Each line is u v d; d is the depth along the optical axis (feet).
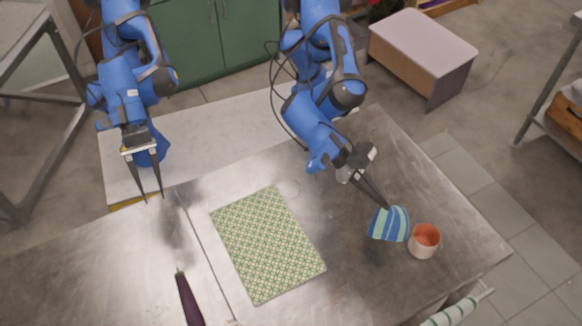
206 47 9.149
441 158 8.617
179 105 9.592
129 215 4.585
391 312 3.937
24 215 7.568
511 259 7.302
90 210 7.992
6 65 6.758
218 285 4.114
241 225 4.485
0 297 4.056
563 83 9.876
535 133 8.978
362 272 4.173
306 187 4.772
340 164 3.714
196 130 6.141
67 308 3.990
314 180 4.827
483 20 11.342
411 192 4.715
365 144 3.600
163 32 8.423
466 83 9.904
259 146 5.951
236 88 9.893
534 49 10.614
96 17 8.477
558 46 10.678
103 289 4.098
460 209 4.578
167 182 5.610
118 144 6.005
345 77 3.486
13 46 6.835
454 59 8.823
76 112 9.337
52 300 4.036
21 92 9.381
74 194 8.209
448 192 4.708
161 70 3.943
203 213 4.590
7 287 4.115
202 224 4.511
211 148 5.941
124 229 4.485
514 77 10.011
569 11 11.568
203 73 9.592
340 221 4.512
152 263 4.254
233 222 4.507
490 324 6.661
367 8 9.981
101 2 4.283
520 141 8.705
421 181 4.800
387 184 4.782
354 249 4.319
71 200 8.128
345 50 3.657
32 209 8.017
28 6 7.475
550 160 8.551
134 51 4.946
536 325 6.635
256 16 9.204
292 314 3.939
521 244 7.467
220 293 4.065
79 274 4.191
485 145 8.802
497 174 8.365
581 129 7.585
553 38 10.870
